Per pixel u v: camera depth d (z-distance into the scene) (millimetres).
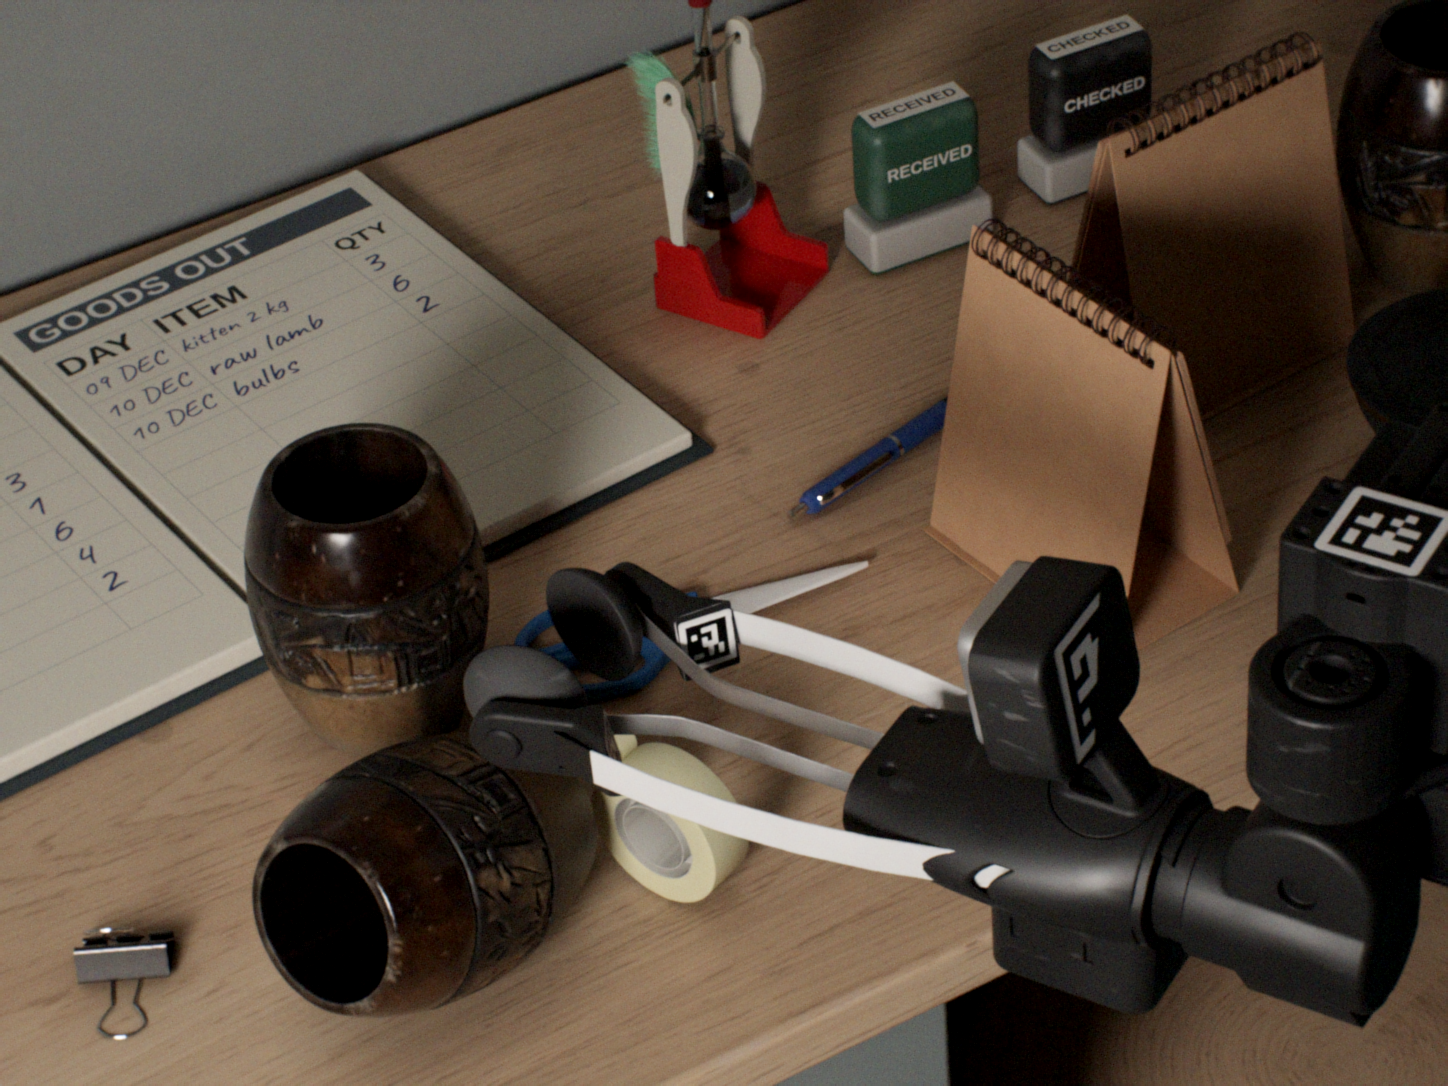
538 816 1291
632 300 1643
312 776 1418
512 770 1297
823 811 1383
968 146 1627
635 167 1725
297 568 1361
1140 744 1400
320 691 1392
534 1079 1290
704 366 1602
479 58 1769
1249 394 1558
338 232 1680
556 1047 1301
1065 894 1098
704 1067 1290
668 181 1590
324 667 1379
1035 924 1125
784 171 1713
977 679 1064
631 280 1655
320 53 1722
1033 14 1803
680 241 1606
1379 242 1588
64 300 1654
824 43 1796
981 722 1073
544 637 1471
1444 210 1559
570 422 1559
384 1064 1300
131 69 1675
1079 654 1070
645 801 1156
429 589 1371
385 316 1627
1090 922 1101
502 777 1290
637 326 1628
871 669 1190
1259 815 1065
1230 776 1383
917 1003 1328
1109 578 1079
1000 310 1436
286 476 1394
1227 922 1081
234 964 1343
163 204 1721
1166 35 1780
